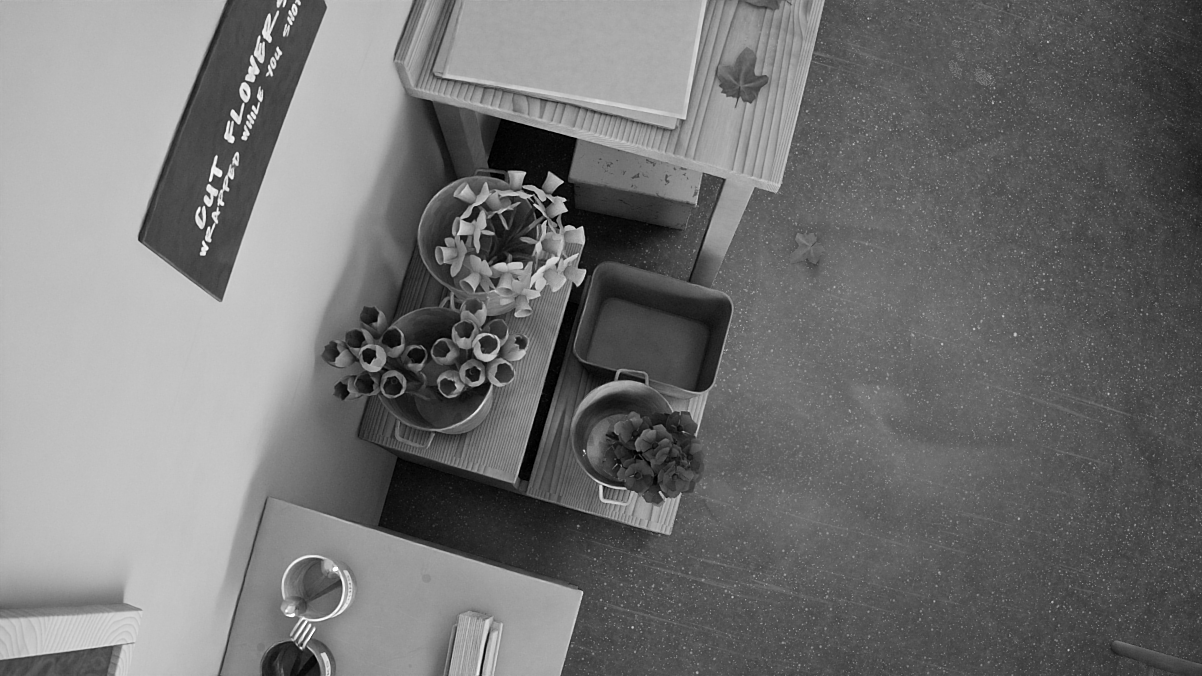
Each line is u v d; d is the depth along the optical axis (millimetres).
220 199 1106
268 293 1356
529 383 2039
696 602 2424
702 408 2320
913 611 2429
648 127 1673
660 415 1945
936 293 2549
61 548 942
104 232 890
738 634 2414
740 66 1689
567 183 2571
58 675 947
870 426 2495
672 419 1935
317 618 1440
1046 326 2542
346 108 1456
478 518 2444
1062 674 2409
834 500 2466
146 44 867
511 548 2435
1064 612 2433
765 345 2520
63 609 942
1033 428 2502
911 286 2550
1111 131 2629
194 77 979
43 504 890
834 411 2499
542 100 1677
